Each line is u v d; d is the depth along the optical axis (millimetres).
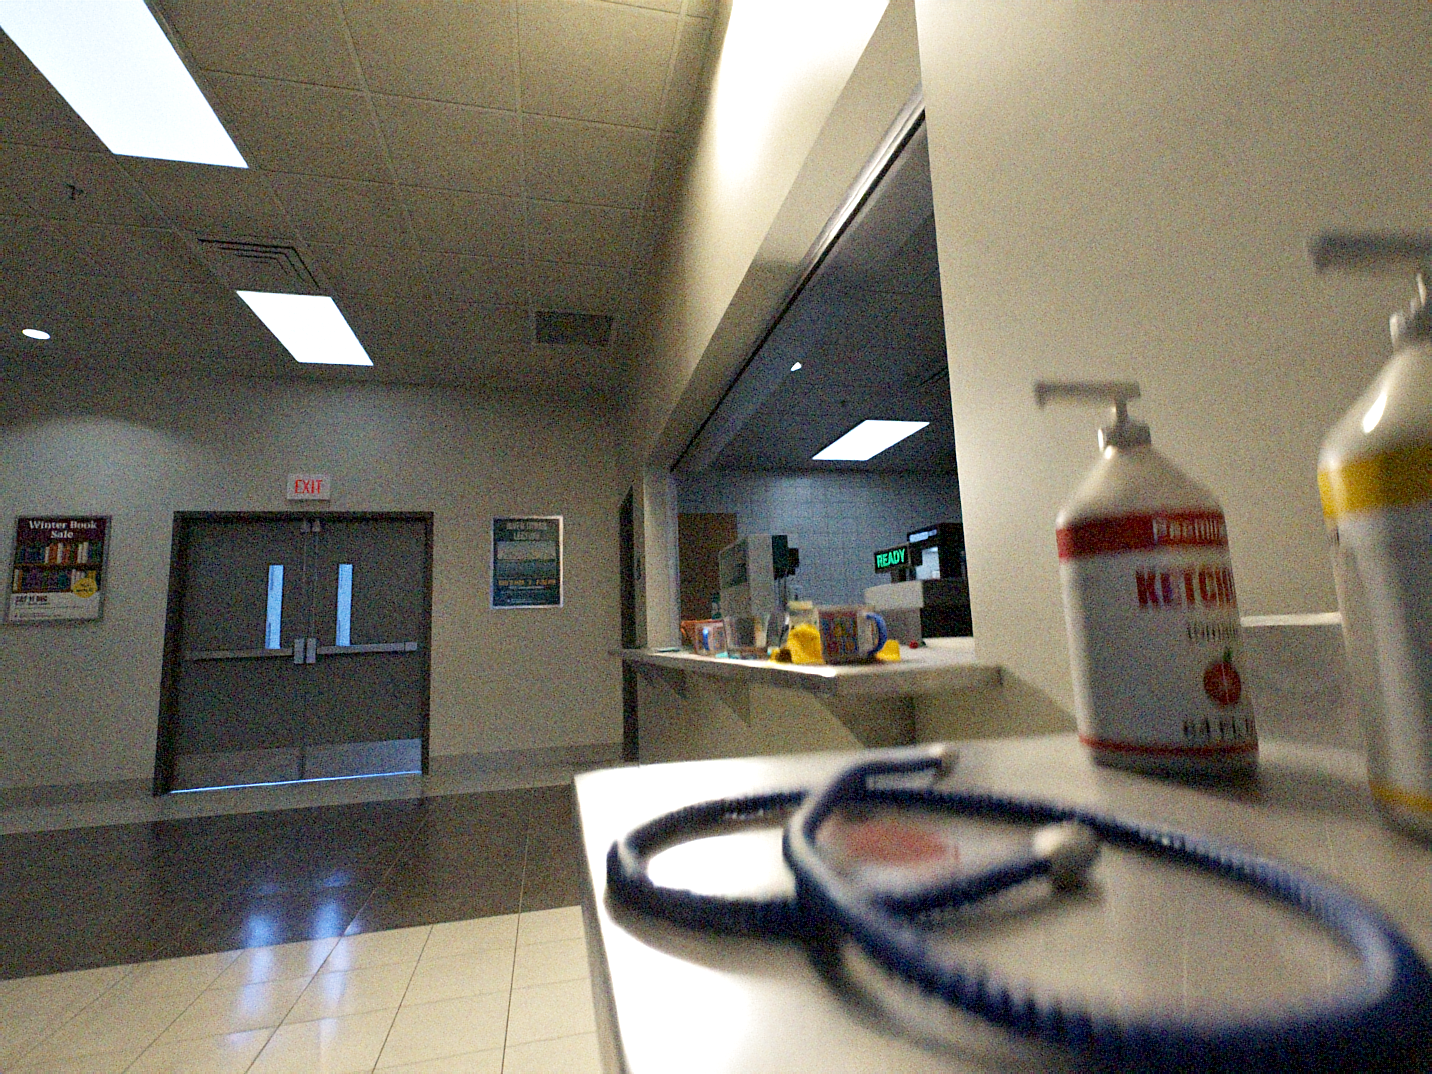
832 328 3727
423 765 5665
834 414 5201
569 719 5987
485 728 5822
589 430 6409
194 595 5573
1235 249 646
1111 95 786
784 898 246
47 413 5433
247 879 3196
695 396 3360
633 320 5080
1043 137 894
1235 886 274
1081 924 245
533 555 6113
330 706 5678
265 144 3190
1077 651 522
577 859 428
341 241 3964
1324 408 573
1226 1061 154
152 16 2522
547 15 2593
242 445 5718
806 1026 188
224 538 5683
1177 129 704
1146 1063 157
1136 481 501
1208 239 672
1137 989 200
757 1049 179
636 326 4980
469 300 4697
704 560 6220
